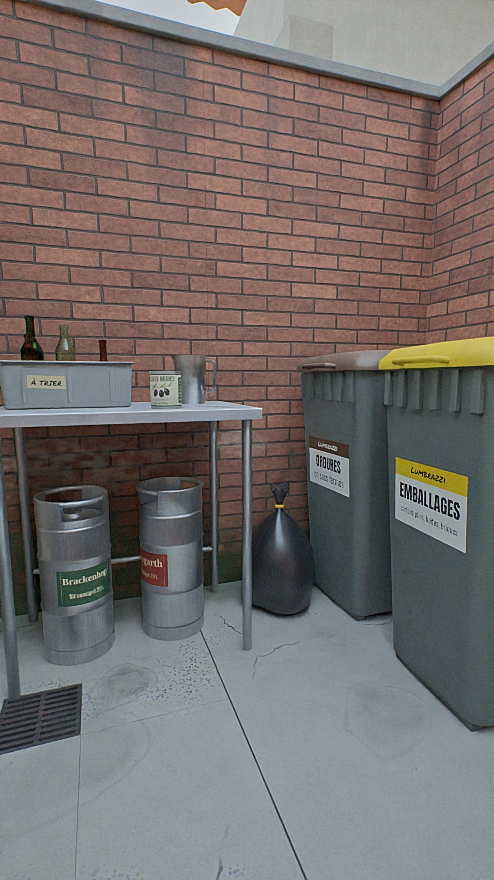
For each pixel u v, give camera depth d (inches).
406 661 57.14
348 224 79.90
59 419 49.12
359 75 75.90
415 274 85.70
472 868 34.89
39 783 42.06
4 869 34.95
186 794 40.79
